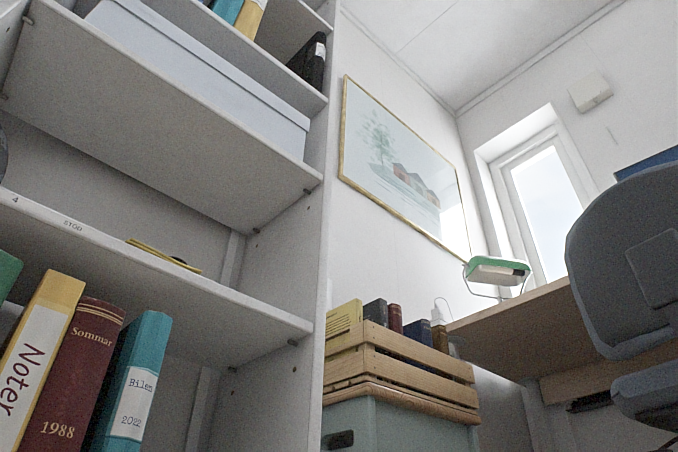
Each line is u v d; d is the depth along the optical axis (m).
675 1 1.844
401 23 2.289
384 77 2.166
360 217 1.385
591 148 1.862
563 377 1.424
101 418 0.426
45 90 0.670
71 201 0.742
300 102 0.997
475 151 2.453
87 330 0.409
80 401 0.375
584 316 0.896
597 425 1.350
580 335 1.207
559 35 2.302
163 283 0.523
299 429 0.551
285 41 1.270
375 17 2.267
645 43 1.876
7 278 0.388
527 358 1.343
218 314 0.585
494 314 1.101
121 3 0.683
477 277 1.596
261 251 0.896
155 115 0.711
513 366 1.399
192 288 0.531
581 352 1.309
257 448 0.598
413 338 1.016
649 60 1.821
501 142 2.395
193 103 0.692
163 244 0.837
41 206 0.434
